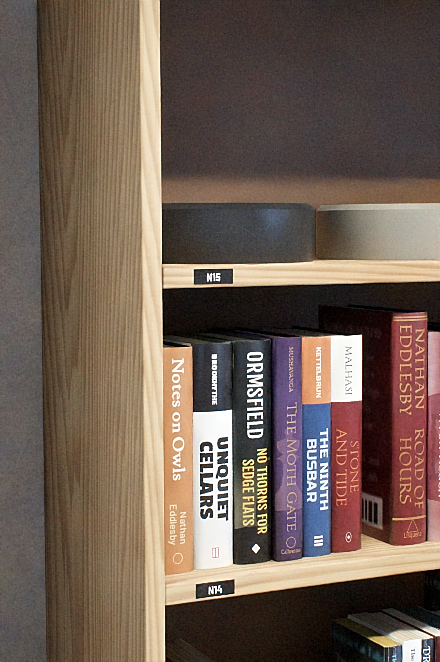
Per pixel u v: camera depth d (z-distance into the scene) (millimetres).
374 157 1639
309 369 1329
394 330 1374
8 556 1486
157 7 1203
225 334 1402
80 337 1368
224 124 1551
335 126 1613
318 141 1605
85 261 1346
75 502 1401
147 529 1232
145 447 1226
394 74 1644
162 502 1237
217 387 1291
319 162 1607
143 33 1199
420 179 1669
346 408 1352
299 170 1596
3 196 1457
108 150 1278
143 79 1202
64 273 1405
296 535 1331
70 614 1428
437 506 1405
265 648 1619
